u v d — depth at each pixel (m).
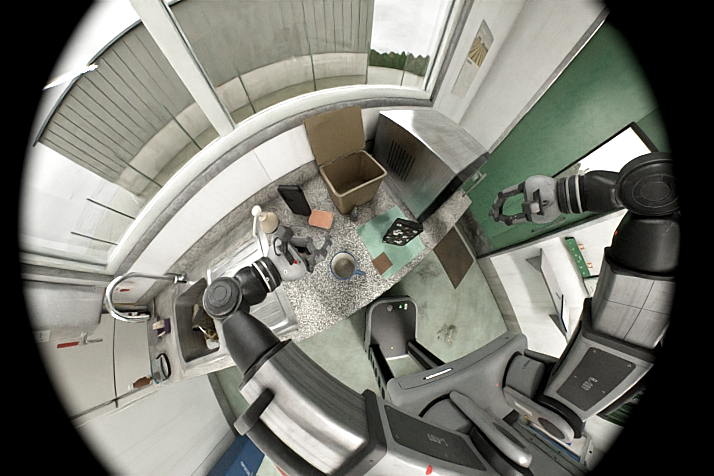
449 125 0.388
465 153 0.303
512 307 0.795
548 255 0.397
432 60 0.308
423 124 0.350
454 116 0.702
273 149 0.379
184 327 0.303
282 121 0.317
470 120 0.706
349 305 0.403
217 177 0.298
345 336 1.054
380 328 0.876
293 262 0.210
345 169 0.500
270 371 0.072
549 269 0.369
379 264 0.446
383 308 0.940
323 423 0.051
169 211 0.210
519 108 0.304
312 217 0.484
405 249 0.476
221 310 0.096
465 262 1.304
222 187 0.338
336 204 0.488
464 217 1.364
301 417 0.052
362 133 0.409
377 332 0.863
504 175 0.676
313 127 0.321
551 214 0.067
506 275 0.870
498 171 0.719
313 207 0.540
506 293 0.882
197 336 0.348
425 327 1.055
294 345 0.129
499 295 0.989
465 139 0.353
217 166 0.271
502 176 0.699
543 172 0.342
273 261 0.191
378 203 0.550
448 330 1.008
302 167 0.515
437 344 0.959
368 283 0.432
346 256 0.420
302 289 0.419
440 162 0.284
